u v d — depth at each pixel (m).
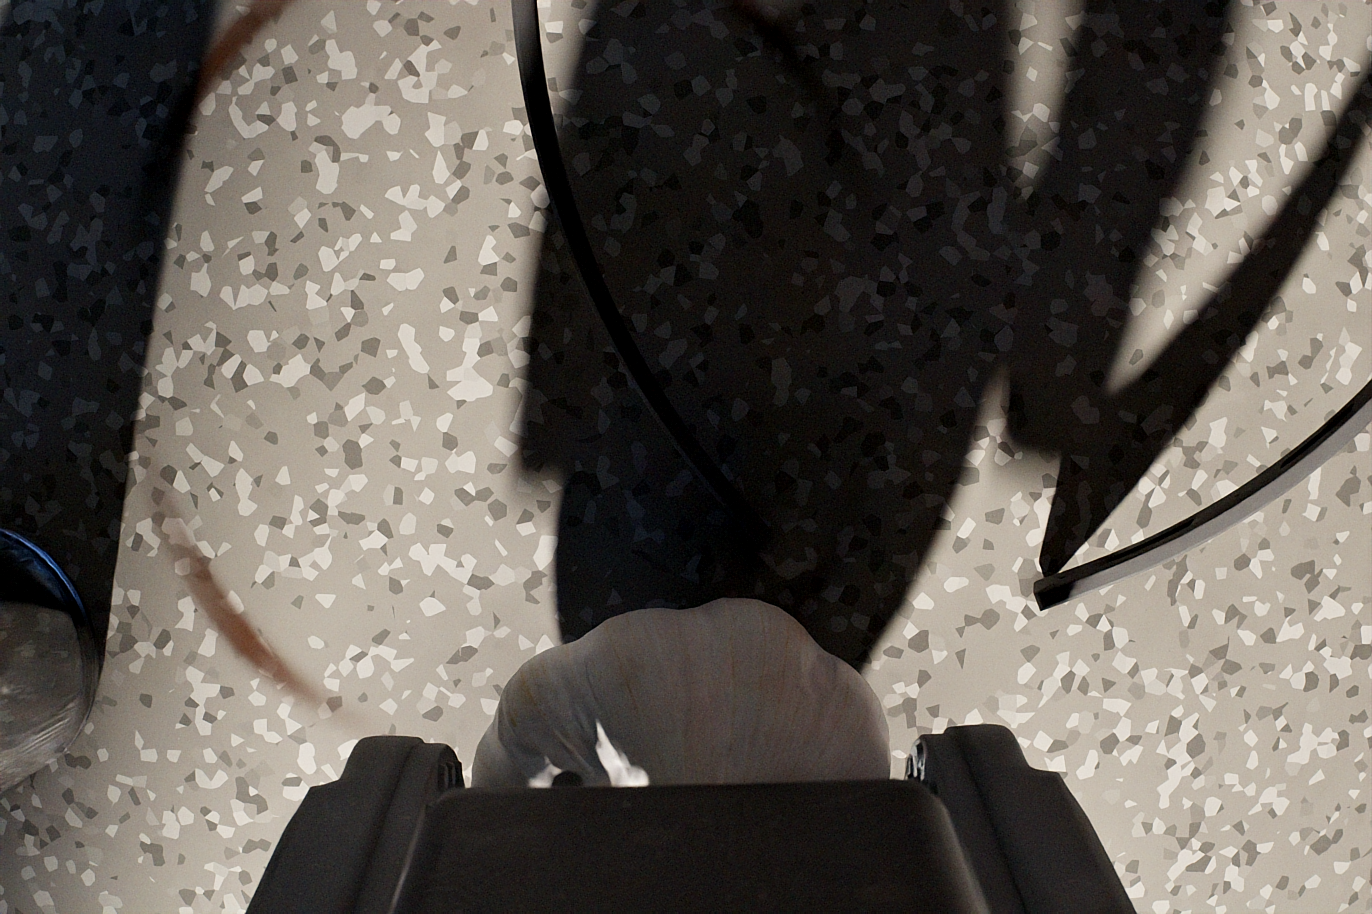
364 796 0.129
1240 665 0.182
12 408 0.175
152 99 0.173
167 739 0.178
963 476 0.179
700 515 0.179
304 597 0.178
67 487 0.176
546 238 0.176
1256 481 0.167
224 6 0.173
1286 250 0.179
